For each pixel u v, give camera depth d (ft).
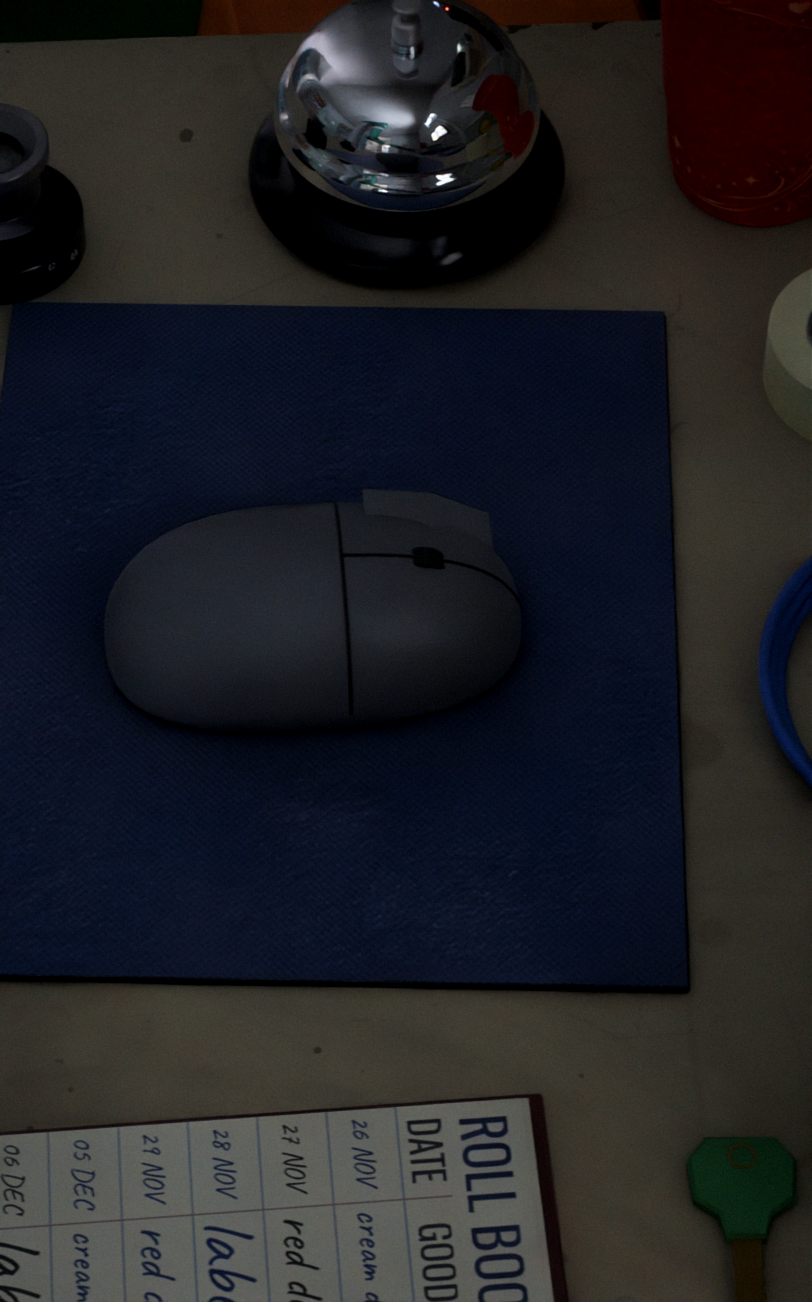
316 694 2.800
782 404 3.055
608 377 3.088
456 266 3.149
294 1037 2.683
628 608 2.928
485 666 2.832
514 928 2.731
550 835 2.786
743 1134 2.628
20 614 2.927
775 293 3.164
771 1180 2.586
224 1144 2.588
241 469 3.024
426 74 3.098
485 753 2.836
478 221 3.157
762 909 2.753
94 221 3.224
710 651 2.912
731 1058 2.669
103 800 2.809
